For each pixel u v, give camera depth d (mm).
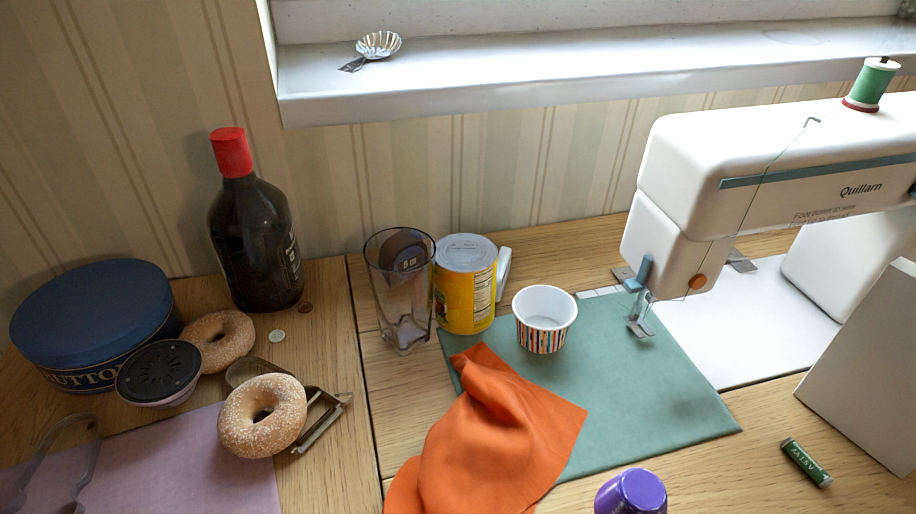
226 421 474
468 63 697
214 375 558
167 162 595
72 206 596
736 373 578
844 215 491
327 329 615
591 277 704
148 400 478
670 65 718
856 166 444
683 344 610
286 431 471
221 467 476
